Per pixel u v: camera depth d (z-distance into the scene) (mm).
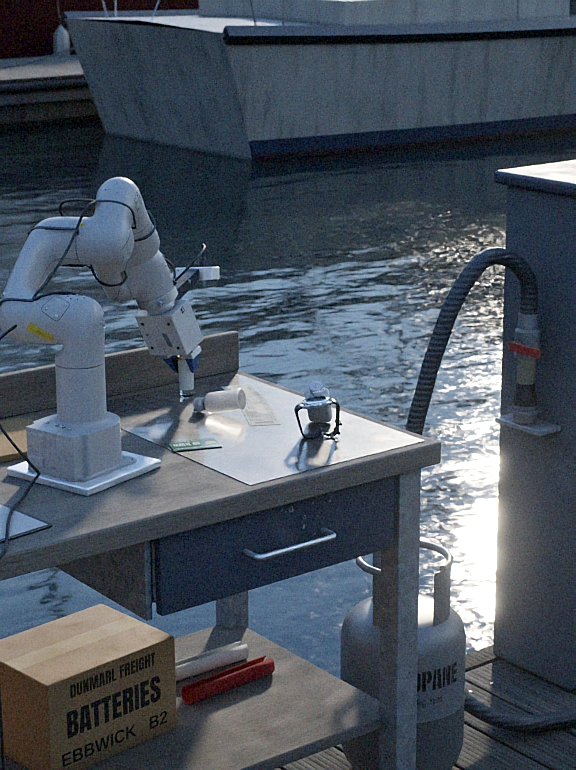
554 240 3633
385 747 3053
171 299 3058
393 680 2999
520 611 3927
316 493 2740
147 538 2547
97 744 2867
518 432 3827
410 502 2914
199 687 3089
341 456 2816
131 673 2891
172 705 2978
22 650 2895
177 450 2845
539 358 3601
